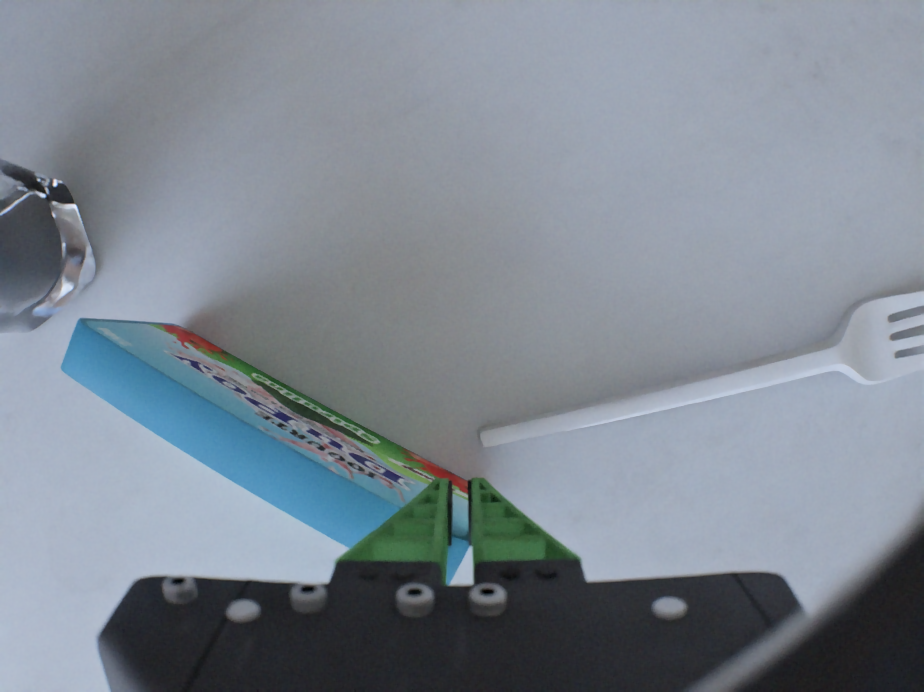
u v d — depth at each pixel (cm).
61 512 29.4
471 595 11.0
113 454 29.0
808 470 25.8
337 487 19.9
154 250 28.6
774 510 26.0
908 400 25.2
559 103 26.6
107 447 29.0
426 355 27.4
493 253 27.0
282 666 9.3
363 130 27.5
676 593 11.2
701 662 9.1
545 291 26.8
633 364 26.5
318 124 27.7
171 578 11.2
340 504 19.9
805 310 25.7
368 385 27.6
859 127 25.2
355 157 27.5
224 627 10.2
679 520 26.4
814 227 25.6
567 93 26.6
